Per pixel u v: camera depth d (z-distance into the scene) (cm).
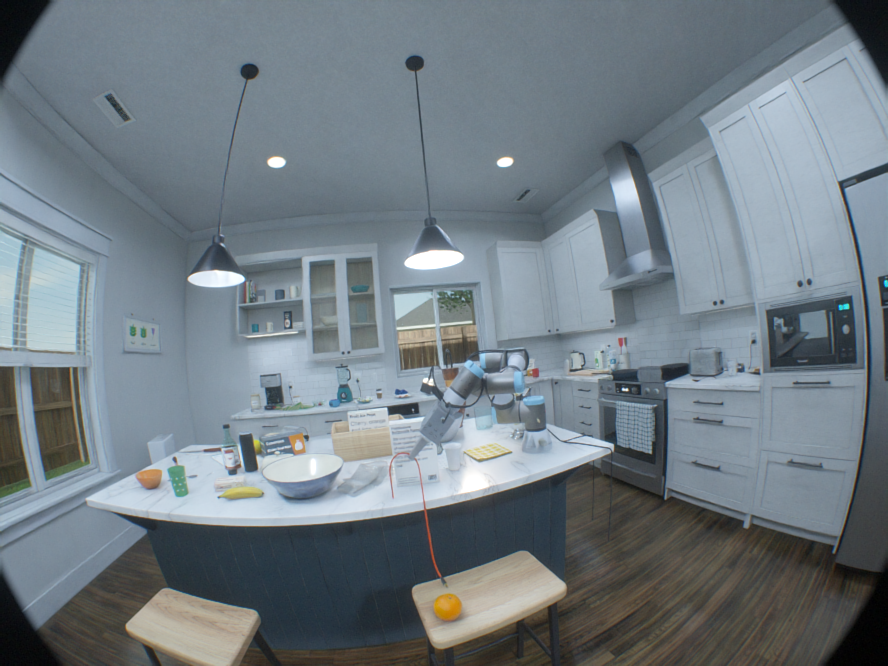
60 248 98.7
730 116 105.1
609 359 307.0
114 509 55.8
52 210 83.8
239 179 232.2
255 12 88.9
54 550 50.1
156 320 234.4
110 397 152.6
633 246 245.2
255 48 111.4
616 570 127.3
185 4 63.9
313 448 147.0
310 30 112.3
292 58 127.9
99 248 142.3
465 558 115.2
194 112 137.5
